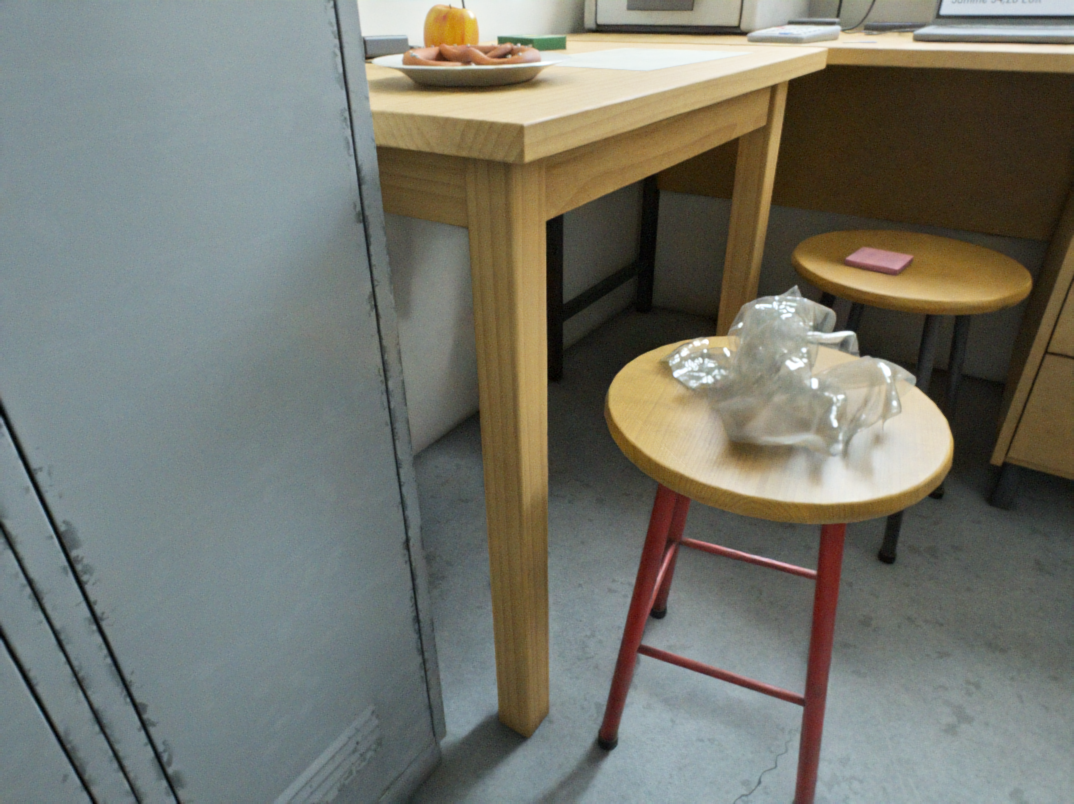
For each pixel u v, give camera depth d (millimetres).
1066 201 1425
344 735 676
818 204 1718
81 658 431
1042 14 1203
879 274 1053
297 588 571
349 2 465
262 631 552
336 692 650
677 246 2032
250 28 414
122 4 356
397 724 752
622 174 733
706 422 699
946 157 1533
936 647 1031
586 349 1902
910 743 900
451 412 1544
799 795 803
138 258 396
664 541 755
